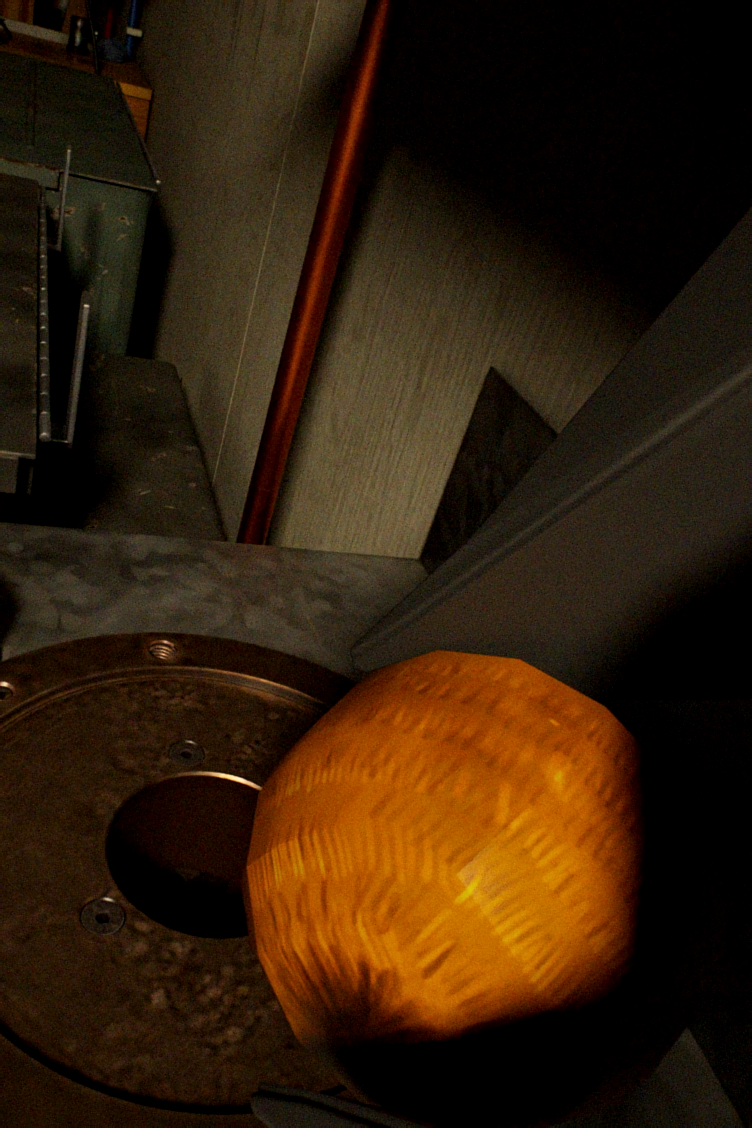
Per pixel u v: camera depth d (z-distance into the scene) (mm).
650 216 352
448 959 91
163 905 280
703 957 101
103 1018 185
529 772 96
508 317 446
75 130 1194
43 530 434
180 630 397
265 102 926
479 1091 93
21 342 592
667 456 82
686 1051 287
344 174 485
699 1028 290
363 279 631
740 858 280
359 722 107
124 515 773
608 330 371
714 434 79
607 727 104
